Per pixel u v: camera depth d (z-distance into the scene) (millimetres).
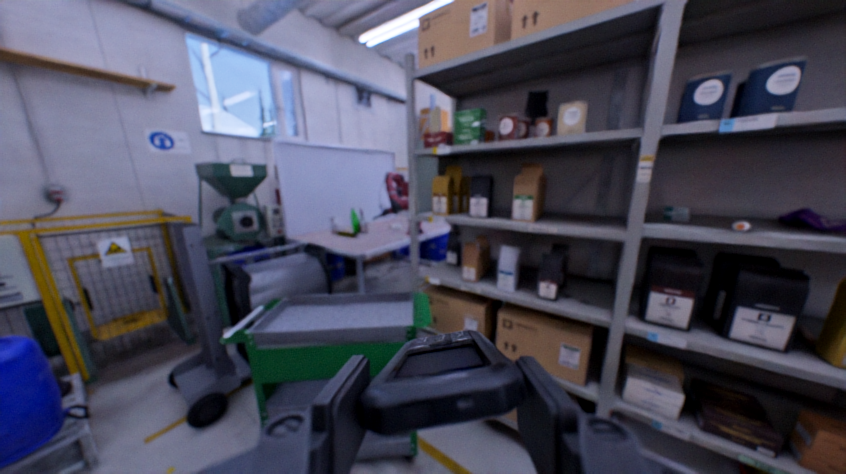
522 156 1514
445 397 86
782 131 824
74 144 2138
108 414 1595
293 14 3360
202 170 2354
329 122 3948
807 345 851
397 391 90
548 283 1155
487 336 1426
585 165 1368
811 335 861
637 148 1202
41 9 1958
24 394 1145
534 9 985
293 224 2754
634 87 1202
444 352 144
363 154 3387
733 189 1090
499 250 1734
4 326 1989
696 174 1142
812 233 766
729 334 873
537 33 955
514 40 1002
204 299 1527
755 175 1049
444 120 5469
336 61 3923
